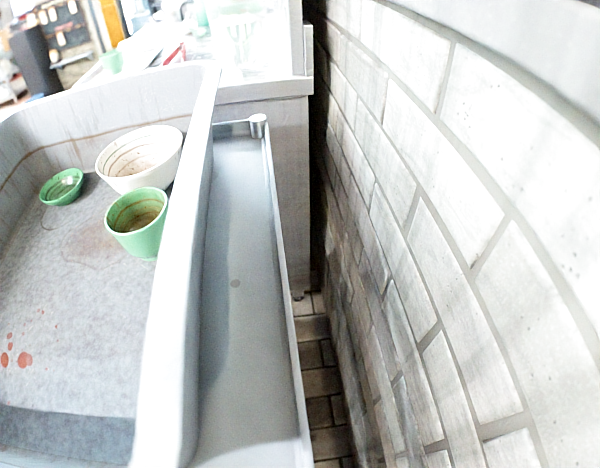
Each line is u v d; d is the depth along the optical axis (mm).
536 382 143
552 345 133
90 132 400
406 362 367
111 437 192
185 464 168
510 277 171
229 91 564
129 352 243
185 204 180
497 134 168
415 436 339
